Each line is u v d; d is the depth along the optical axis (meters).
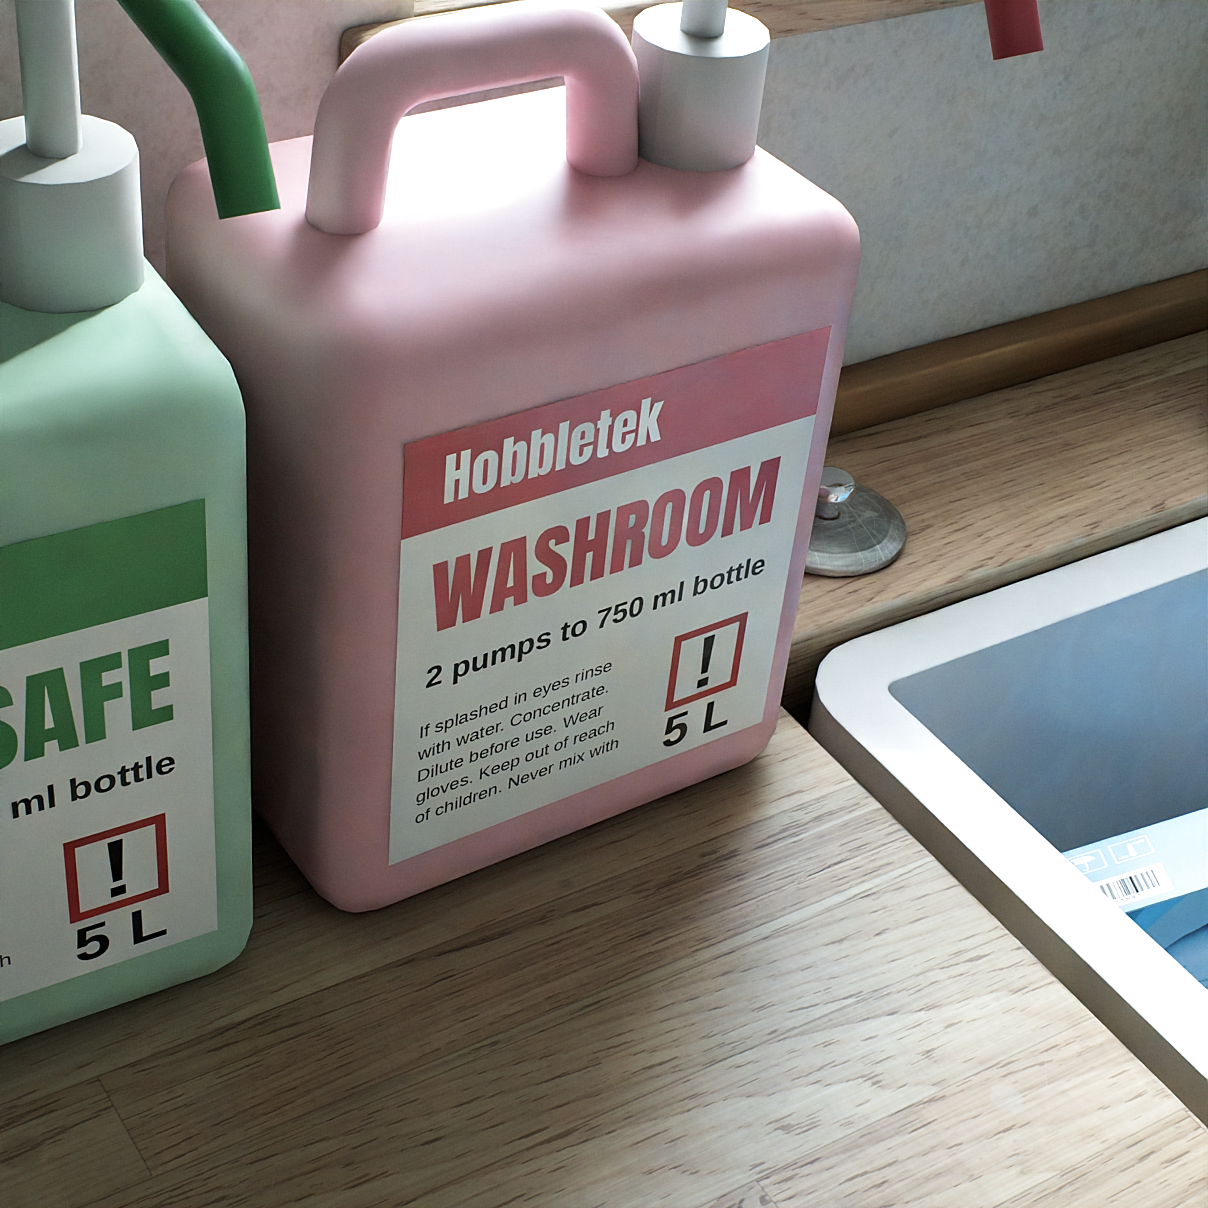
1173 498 0.928
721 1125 0.649
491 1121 0.643
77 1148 0.623
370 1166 0.626
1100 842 0.835
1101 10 0.917
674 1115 0.651
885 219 0.918
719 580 0.696
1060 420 0.971
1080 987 0.725
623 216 0.627
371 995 0.679
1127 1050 0.688
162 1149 0.625
